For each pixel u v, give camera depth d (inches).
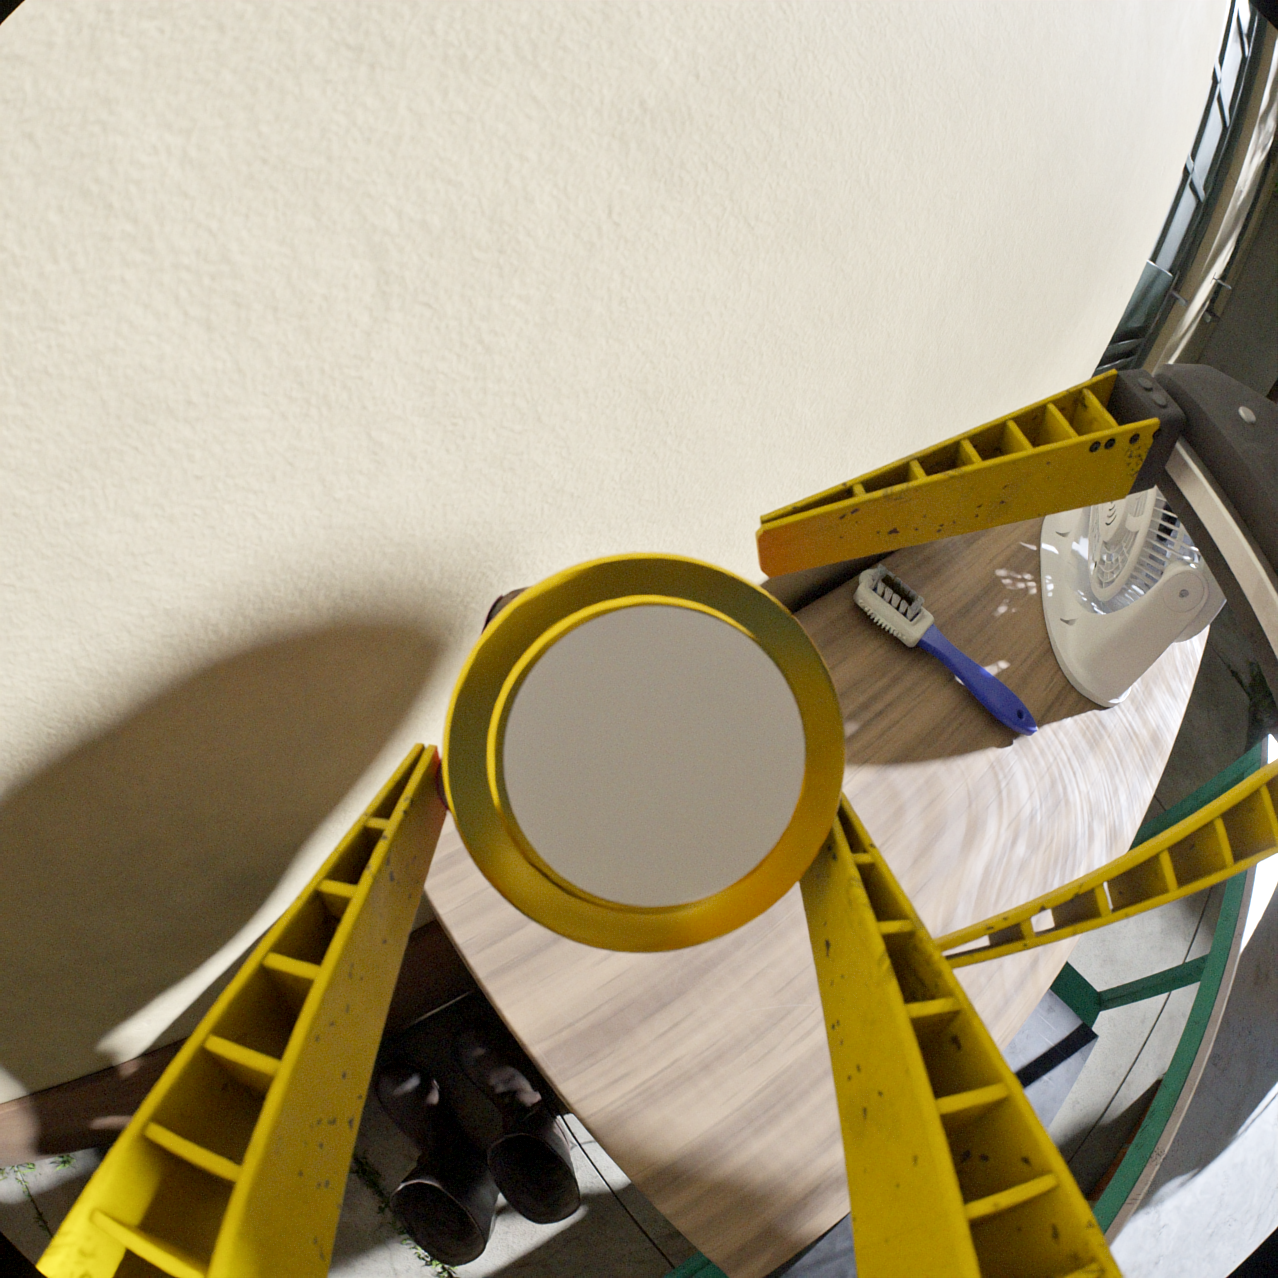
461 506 7.55
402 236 4.51
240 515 5.49
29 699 4.59
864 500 4.49
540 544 9.07
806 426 11.17
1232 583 4.01
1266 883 12.86
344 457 5.92
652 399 8.23
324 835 11.02
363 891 2.65
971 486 4.48
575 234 5.56
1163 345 38.96
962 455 4.55
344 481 6.13
